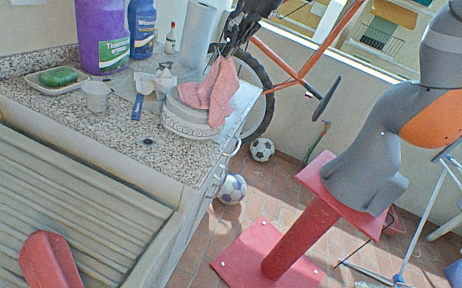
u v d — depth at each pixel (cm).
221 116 59.4
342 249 167.1
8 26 54.1
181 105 58.3
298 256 115.5
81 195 48.8
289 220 171.6
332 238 171.8
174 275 119.1
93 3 58.9
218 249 137.2
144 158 53.0
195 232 140.6
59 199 47.0
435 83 58.6
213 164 57.9
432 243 204.3
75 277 36.3
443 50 55.0
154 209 50.1
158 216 49.9
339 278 148.5
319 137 202.6
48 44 64.5
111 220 47.4
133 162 55.5
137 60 87.2
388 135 77.2
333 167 87.9
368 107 180.2
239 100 88.6
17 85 56.6
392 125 72.1
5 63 55.1
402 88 69.6
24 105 55.9
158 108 67.6
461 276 168.9
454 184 191.3
